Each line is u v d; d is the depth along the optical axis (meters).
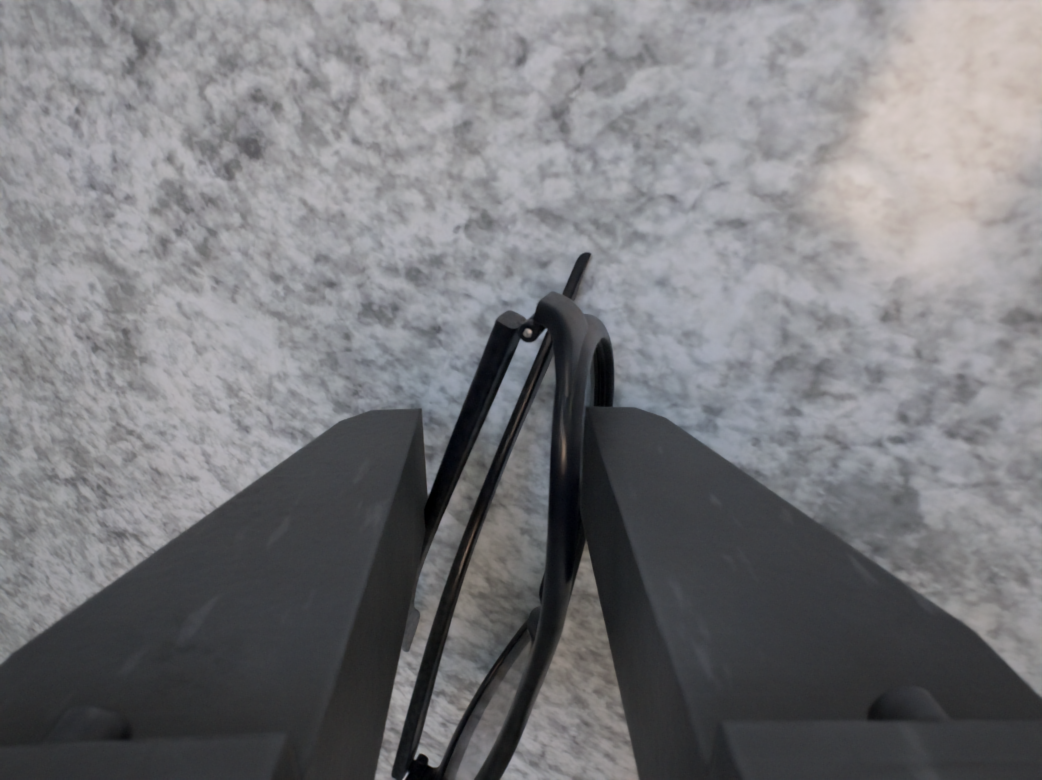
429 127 0.124
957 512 0.114
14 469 0.235
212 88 0.140
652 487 0.084
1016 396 0.104
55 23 0.150
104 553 0.233
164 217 0.160
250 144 0.142
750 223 0.109
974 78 0.091
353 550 0.070
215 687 0.052
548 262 0.126
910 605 0.062
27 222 0.180
